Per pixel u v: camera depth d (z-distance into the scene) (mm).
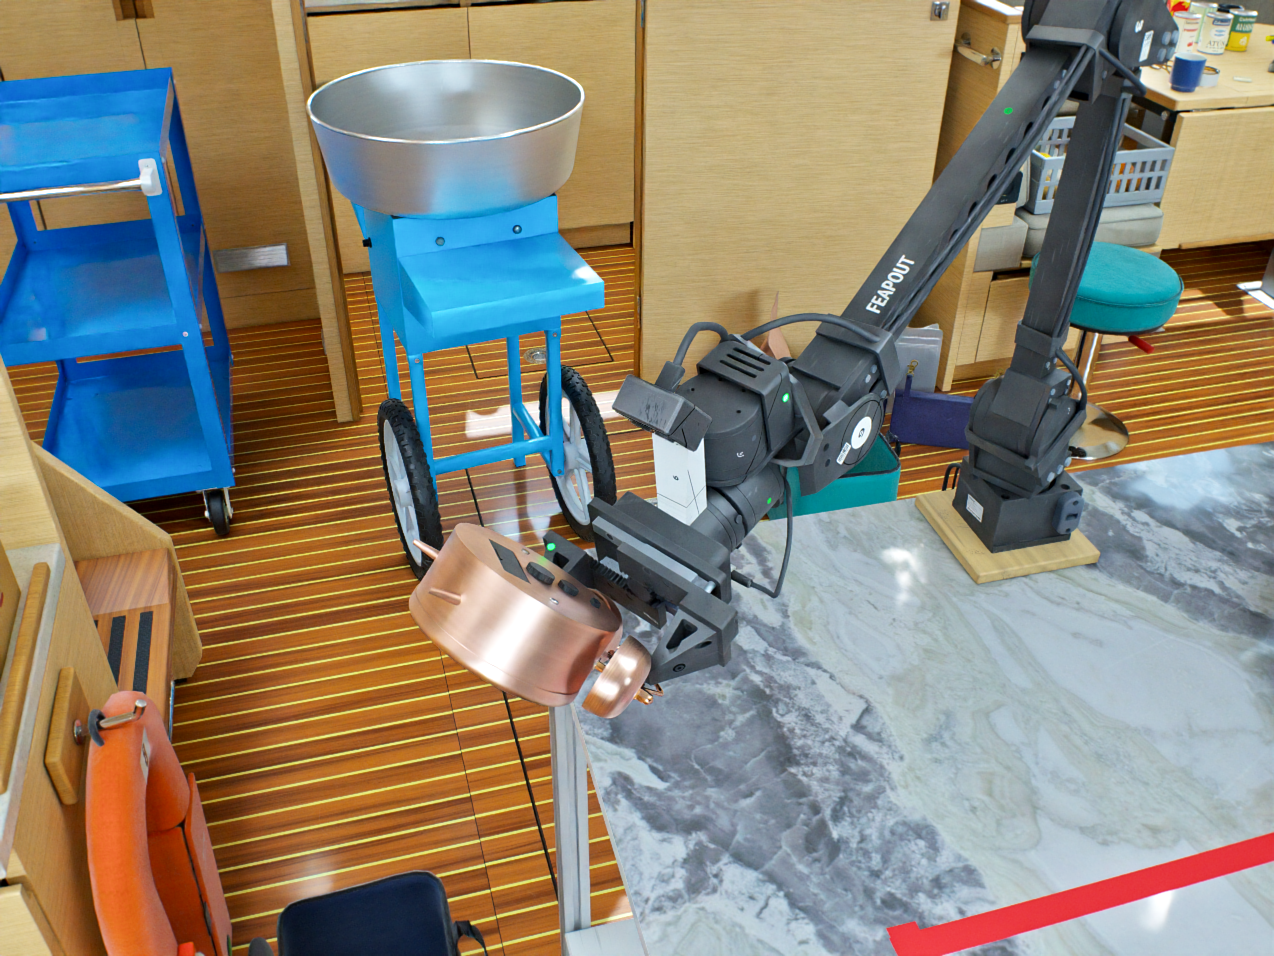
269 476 2785
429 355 3292
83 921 998
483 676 613
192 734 2099
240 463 2830
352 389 2942
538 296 1977
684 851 901
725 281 2991
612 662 636
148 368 2935
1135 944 834
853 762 977
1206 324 3515
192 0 2896
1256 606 1148
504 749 2081
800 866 890
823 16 2636
